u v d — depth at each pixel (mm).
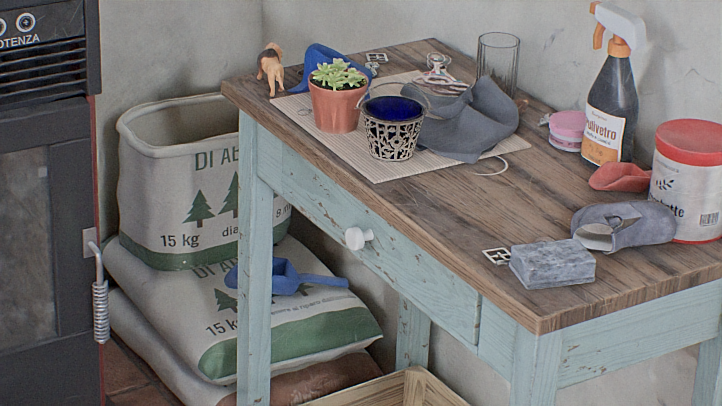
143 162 3111
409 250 2322
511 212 2294
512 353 2167
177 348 3095
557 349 2124
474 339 2231
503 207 2306
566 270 2108
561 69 2609
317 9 3225
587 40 2539
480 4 2756
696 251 2216
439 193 2336
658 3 2383
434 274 2278
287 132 2505
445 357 3095
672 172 2198
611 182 2362
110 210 3423
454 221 2264
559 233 2245
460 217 2275
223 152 3131
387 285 3220
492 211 2294
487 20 2749
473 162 2411
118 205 3429
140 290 3208
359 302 3171
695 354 2479
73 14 2454
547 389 2146
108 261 3331
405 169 2388
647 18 2410
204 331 3047
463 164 2422
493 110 2552
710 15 2298
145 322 3286
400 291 2379
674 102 2399
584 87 2569
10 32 2411
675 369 2527
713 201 2207
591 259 2119
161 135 3290
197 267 3209
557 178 2393
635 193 2361
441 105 2557
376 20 3046
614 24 2326
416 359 3071
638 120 2476
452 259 2185
